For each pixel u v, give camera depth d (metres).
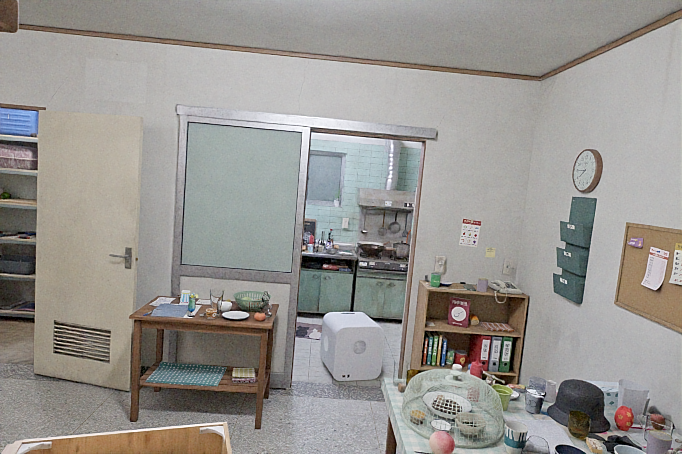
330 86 3.487
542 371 3.167
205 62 3.431
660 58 2.273
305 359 4.324
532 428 1.873
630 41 2.514
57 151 3.355
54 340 3.511
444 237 3.647
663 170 2.191
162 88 3.437
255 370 3.419
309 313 5.802
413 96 3.521
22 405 3.122
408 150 5.919
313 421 3.236
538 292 3.313
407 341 3.724
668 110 2.191
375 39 2.974
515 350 3.523
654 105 2.288
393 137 3.546
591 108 2.834
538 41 2.745
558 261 2.983
